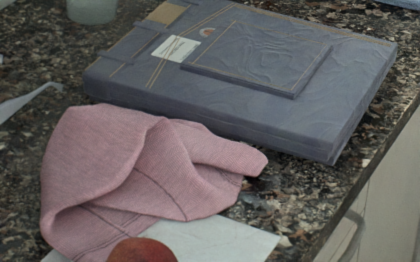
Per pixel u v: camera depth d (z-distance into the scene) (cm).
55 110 130.5
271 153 127.0
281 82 132.5
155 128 121.2
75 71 139.0
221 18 147.8
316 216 117.3
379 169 151.9
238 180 121.0
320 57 139.0
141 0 158.4
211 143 122.6
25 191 116.1
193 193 115.7
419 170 183.9
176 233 112.1
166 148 118.7
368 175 128.4
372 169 129.5
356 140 131.2
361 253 154.9
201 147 121.7
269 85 131.6
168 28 143.7
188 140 122.4
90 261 105.6
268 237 112.9
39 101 131.9
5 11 151.3
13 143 123.7
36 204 114.4
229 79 132.8
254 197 119.2
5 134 125.1
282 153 127.2
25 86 134.6
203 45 138.8
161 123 121.2
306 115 128.2
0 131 125.5
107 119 119.7
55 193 112.0
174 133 120.3
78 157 118.6
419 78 146.1
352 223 145.2
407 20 161.1
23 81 135.6
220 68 134.1
